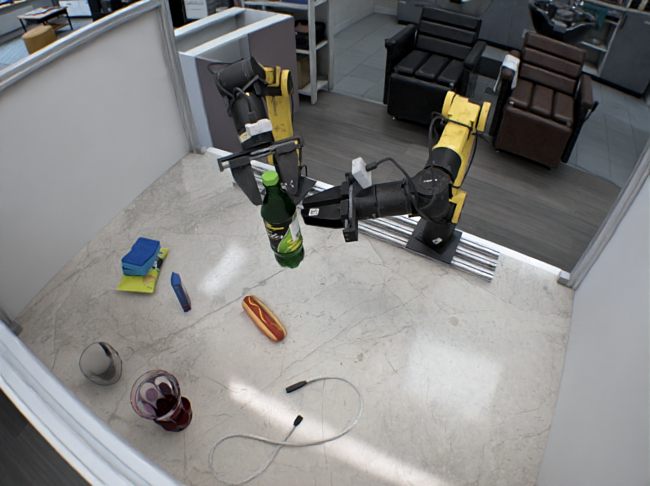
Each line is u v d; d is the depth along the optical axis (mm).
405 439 770
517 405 802
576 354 799
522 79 2596
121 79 1028
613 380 564
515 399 812
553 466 642
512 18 3810
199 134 2401
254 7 2977
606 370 609
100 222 1163
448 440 763
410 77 2595
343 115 3054
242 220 1188
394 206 649
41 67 783
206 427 789
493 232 2222
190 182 1313
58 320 955
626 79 3516
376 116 3043
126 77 1042
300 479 720
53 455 1393
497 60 3919
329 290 1020
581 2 3256
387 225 1138
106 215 1177
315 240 1131
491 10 3858
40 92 810
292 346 917
